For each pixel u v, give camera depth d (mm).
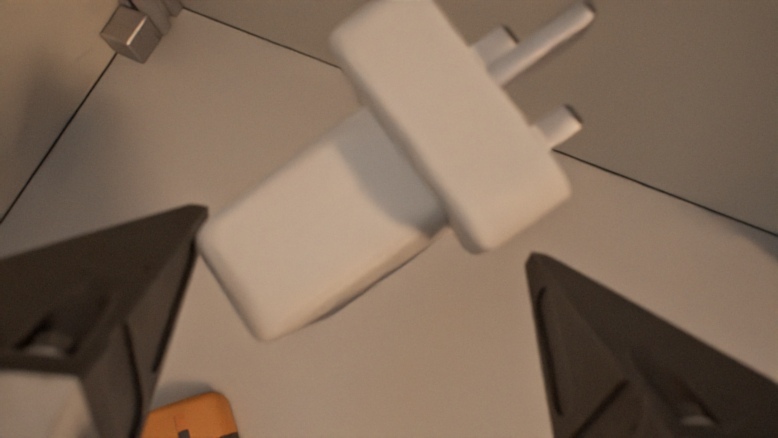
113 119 424
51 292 83
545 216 376
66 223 401
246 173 402
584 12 92
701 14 232
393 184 104
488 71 94
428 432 340
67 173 413
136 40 418
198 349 366
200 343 367
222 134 413
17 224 403
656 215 370
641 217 371
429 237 124
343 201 105
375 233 103
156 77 432
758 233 362
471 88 88
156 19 426
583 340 104
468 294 364
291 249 105
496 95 87
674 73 270
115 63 439
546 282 124
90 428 72
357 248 104
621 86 296
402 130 89
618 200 375
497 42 118
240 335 367
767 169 304
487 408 342
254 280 106
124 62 439
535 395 342
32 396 62
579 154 380
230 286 108
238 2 402
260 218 106
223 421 330
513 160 86
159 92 428
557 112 116
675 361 97
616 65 283
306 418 348
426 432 340
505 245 372
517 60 93
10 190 402
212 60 433
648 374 95
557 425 110
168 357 366
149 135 417
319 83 420
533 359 349
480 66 88
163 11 439
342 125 107
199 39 440
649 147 336
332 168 105
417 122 88
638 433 84
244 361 362
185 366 363
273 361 360
